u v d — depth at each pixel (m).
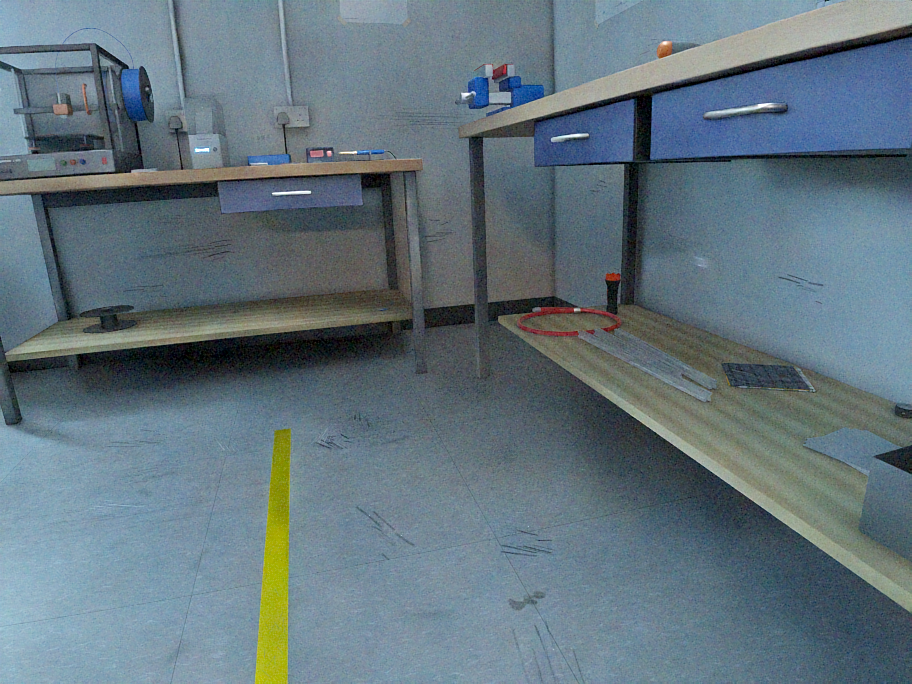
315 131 2.563
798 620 0.944
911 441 1.062
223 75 2.408
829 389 1.334
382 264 2.798
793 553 1.114
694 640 0.920
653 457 1.527
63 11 2.192
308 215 2.650
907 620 0.922
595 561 1.128
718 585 1.041
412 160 2.011
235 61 2.406
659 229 2.095
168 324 2.266
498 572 1.110
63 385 2.293
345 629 0.980
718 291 1.824
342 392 2.097
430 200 2.778
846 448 1.040
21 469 1.588
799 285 1.506
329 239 2.703
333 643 0.950
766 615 0.961
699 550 1.143
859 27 0.545
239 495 1.424
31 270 2.404
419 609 1.021
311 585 1.093
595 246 2.579
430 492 1.407
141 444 1.728
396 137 2.661
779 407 1.249
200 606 1.042
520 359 2.382
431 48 2.597
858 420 1.164
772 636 0.915
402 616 1.006
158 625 0.996
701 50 0.772
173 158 2.441
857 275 1.334
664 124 0.921
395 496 1.396
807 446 1.058
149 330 2.183
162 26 2.300
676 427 1.178
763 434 1.127
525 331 1.942
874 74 0.567
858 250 1.323
